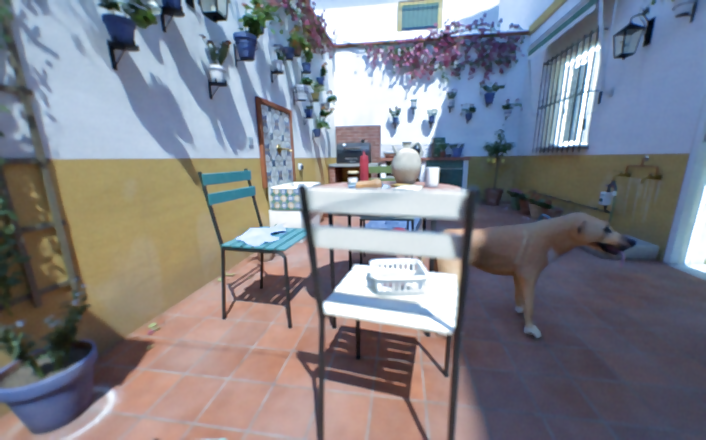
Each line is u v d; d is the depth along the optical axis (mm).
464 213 586
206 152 1978
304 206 673
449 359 1126
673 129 2260
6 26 958
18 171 1009
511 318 1547
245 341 1375
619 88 2834
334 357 1259
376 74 5389
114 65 1331
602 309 1627
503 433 906
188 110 1803
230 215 2275
